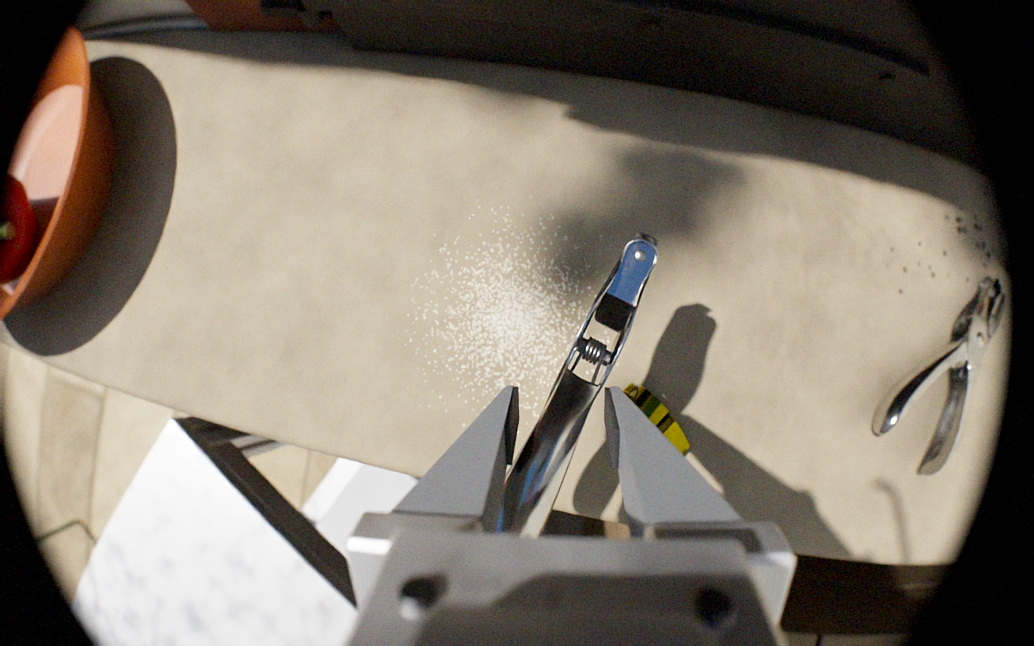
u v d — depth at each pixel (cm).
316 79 29.9
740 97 26.2
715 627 5.9
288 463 117.0
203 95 30.8
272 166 29.5
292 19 28.9
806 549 23.9
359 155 28.9
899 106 22.4
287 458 117.2
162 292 29.4
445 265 27.6
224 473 38.8
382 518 10.1
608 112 27.7
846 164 25.9
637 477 11.7
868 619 34.5
